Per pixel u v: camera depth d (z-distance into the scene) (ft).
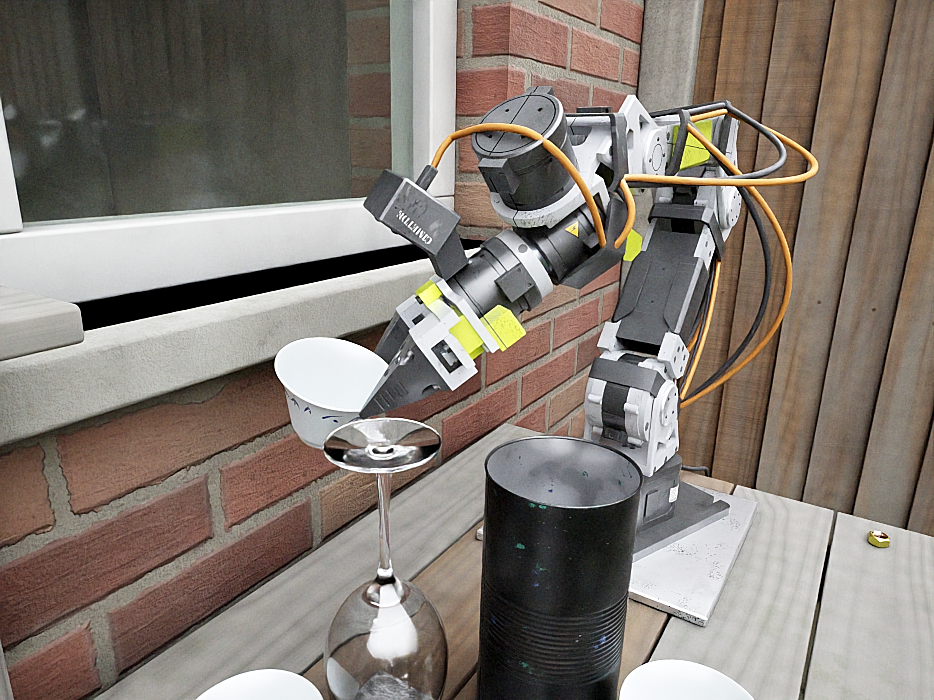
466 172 3.028
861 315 3.846
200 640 1.779
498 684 1.409
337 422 1.500
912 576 2.115
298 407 1.494
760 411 4.299
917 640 1.835
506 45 2.779
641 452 2.228
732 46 3.875
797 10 3.665
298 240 2.310
